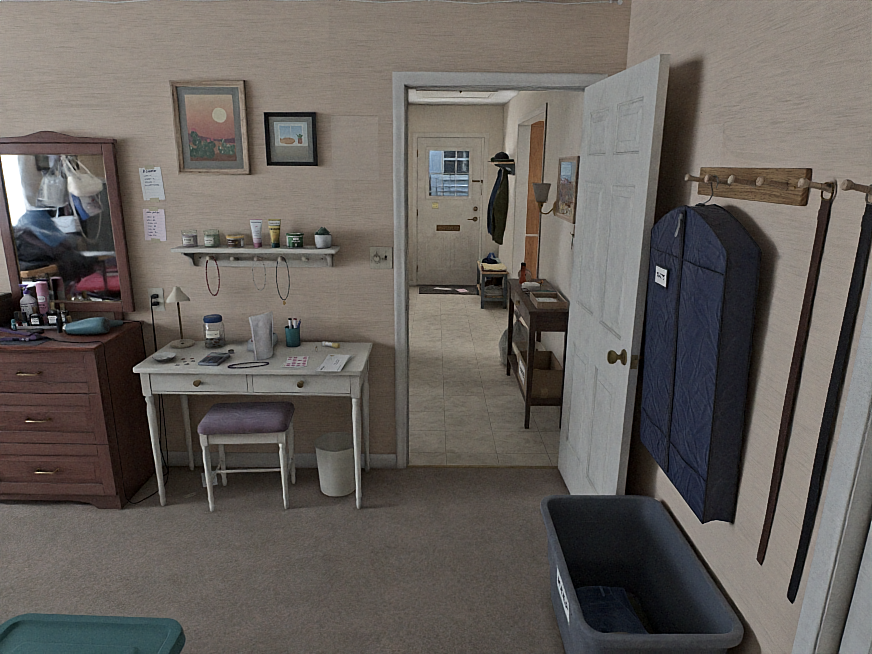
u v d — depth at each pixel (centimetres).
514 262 675.0
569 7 271.1
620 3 270.1
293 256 300.8
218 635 213.1
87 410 274.5
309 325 312.3
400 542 267.6
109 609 224.7
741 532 170.2
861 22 122.9
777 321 153.6
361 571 248.1
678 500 214.6
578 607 170.7
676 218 184.8
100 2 271.2
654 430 210.6
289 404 301.2
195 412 325.9
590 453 274.2
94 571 245.7
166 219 297.8
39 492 285.7
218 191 294.0
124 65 278.5
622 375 229.5
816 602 134.8
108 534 270.6
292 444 309.5
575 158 368.7
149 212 296.7
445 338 585.0
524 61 277.3
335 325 312.2
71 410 274.4
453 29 273.8
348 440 316.2
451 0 270.5
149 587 236.9
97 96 282.2
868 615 125.5
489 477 324.4
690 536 204.1
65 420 275.5
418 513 290.2
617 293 235.6
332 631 215.7
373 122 285.0
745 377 162.6
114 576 242.9
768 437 157.1
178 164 288.1
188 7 271.7
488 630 216.9
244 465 333.1
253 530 275.2
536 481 320.6
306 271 304.6
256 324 278.3
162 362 277.9
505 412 410.4
